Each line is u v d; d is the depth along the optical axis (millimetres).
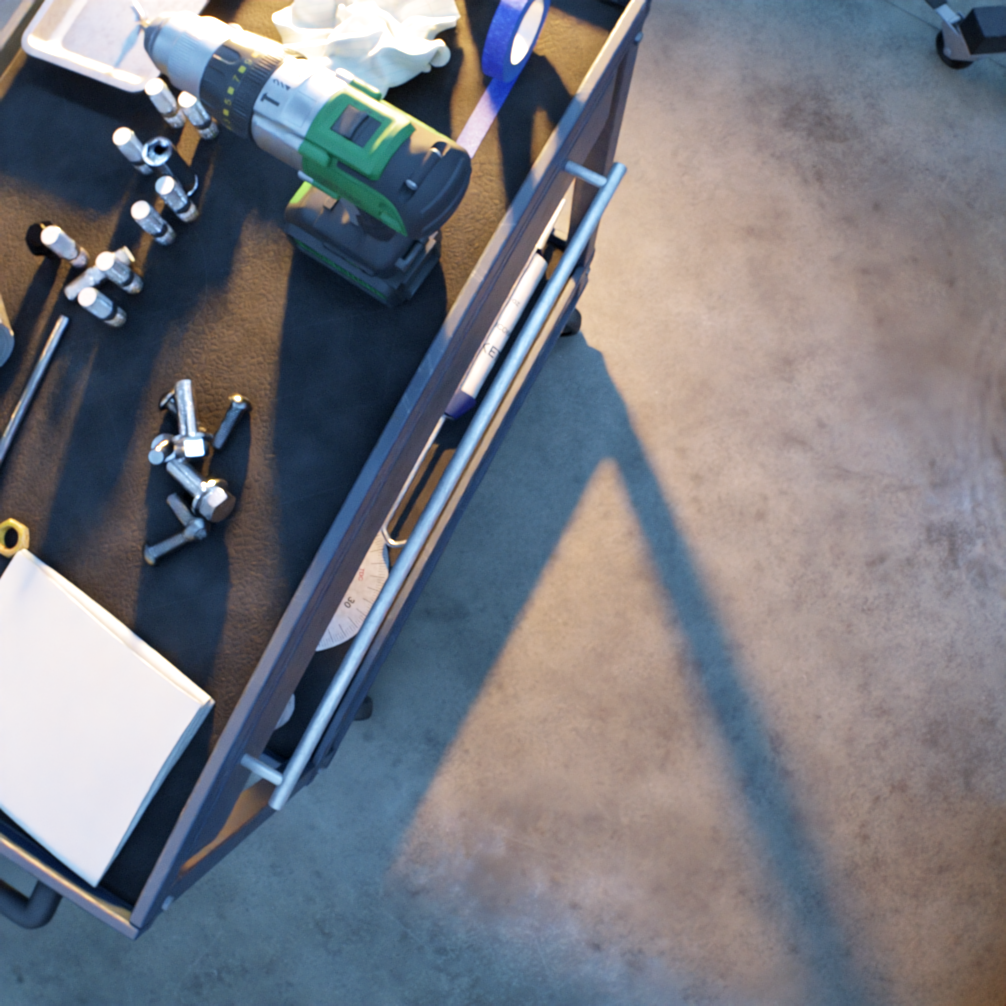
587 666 1513
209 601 669
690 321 1566
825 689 1502
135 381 686
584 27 709
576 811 1490
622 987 1458
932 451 1538
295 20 702
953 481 1532
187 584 670
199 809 633
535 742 1502
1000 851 1467
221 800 689
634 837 1484
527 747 1502
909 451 1538
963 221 1578
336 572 689
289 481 676
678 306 1569
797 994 1451
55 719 643
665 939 1466
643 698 1506
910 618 1511
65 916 1482
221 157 702
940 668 1501
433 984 1464
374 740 1506
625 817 1487
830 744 1493
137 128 707
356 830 1492
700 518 1533
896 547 1523
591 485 1541
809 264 1573
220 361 686
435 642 1521
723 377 1556
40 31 691
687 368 1558
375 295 681
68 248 658
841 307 1565
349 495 653
